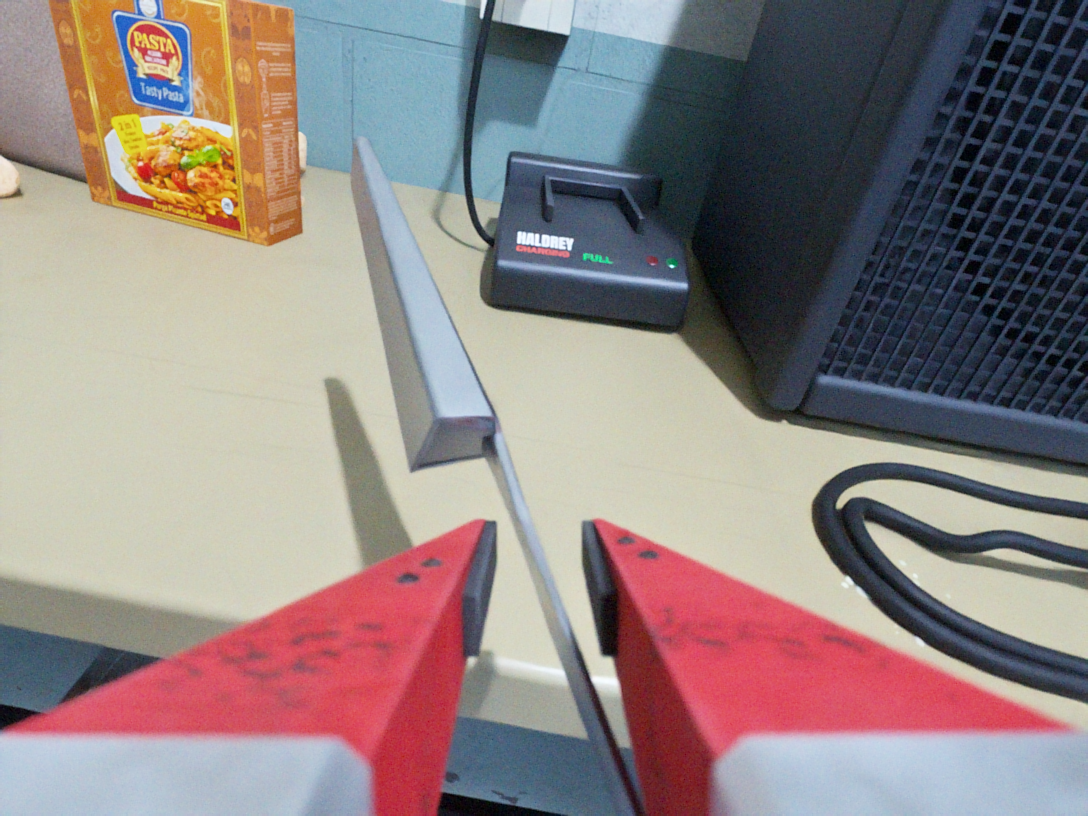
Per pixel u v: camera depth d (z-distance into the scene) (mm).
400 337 117
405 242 130
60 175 410
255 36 303
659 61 485
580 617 166
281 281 322
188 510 175
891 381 271
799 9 317
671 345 338
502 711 158
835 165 246
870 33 234
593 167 419
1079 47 206
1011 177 217
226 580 157
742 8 461
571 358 302
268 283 317
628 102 503
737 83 488
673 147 518
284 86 335
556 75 498
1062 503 250
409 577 63
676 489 224
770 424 279
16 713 896
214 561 161
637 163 528
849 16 255
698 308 398
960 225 241
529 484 212
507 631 158
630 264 335
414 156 543
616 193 417
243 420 215
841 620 181
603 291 331
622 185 422
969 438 274
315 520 180
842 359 278
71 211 357
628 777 65
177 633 154
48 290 271
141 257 318
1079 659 174
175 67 320
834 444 273
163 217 370
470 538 85
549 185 388
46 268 289
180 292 291
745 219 346
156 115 337
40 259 296
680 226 553
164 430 203
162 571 156
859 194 223
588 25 477
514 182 418
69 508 168
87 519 166
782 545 207
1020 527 241
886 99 214
